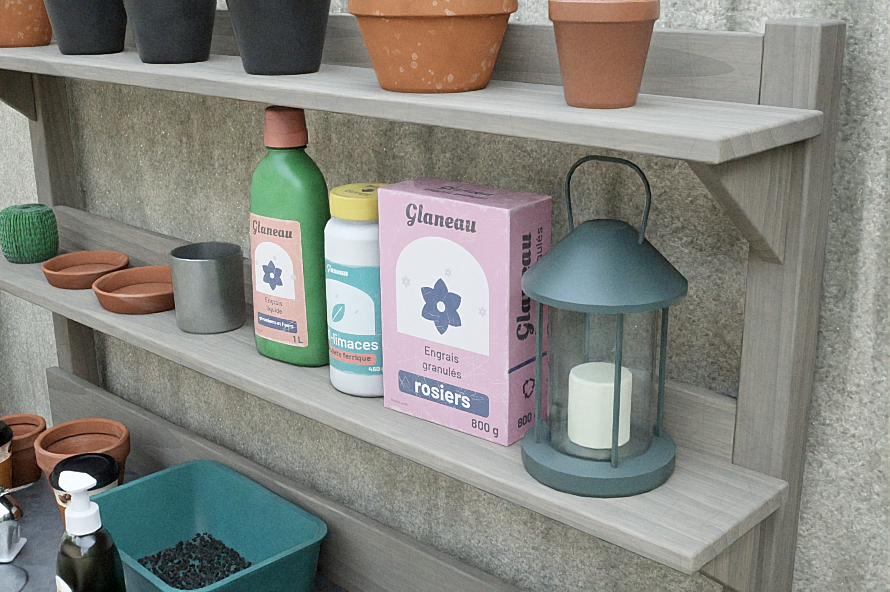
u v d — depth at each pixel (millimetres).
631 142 712
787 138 736
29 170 1750
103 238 1508
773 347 842
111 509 1300
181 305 1198
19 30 1351
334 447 1363
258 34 1000
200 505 1379
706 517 806
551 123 753
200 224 1452
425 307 943
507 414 915
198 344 1171
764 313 841
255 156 1337
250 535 1322
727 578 858
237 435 1509
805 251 813
